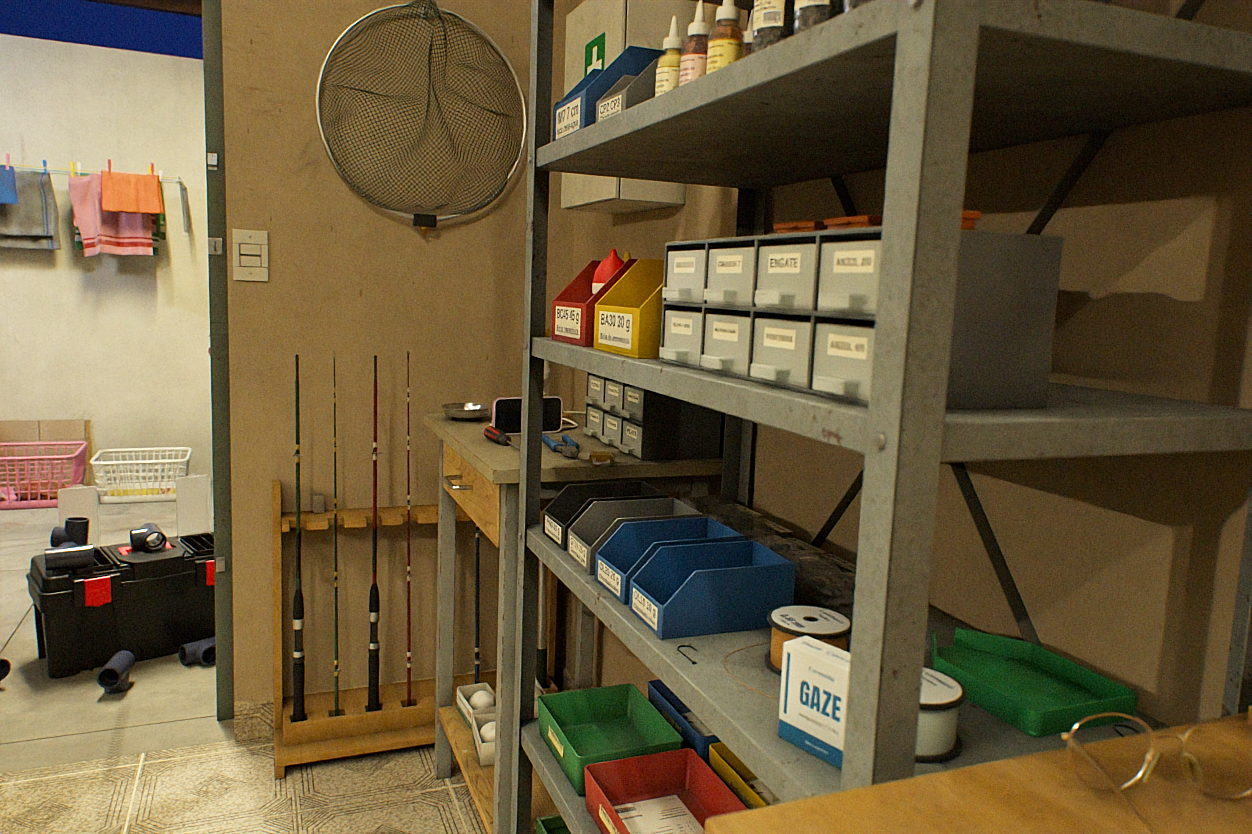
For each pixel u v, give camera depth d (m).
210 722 2.394
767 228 1.537
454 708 2.130
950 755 0.771
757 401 0.773
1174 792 0.582
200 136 4.878
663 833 1.207
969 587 1.112
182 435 5.044
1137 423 0.682
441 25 2.126
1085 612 0.958
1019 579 1.040
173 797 2.050
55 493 4.525
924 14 0.570
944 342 0.599
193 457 5.080
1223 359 0.820
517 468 1.507
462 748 1.950
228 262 2.156
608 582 1.157
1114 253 0.921
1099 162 0.936
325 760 2.228
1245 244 0.801
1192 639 0.850
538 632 2.448
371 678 2.274
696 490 1.668
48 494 4.414
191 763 2.193
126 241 4.564
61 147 4.655
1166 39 0.640
